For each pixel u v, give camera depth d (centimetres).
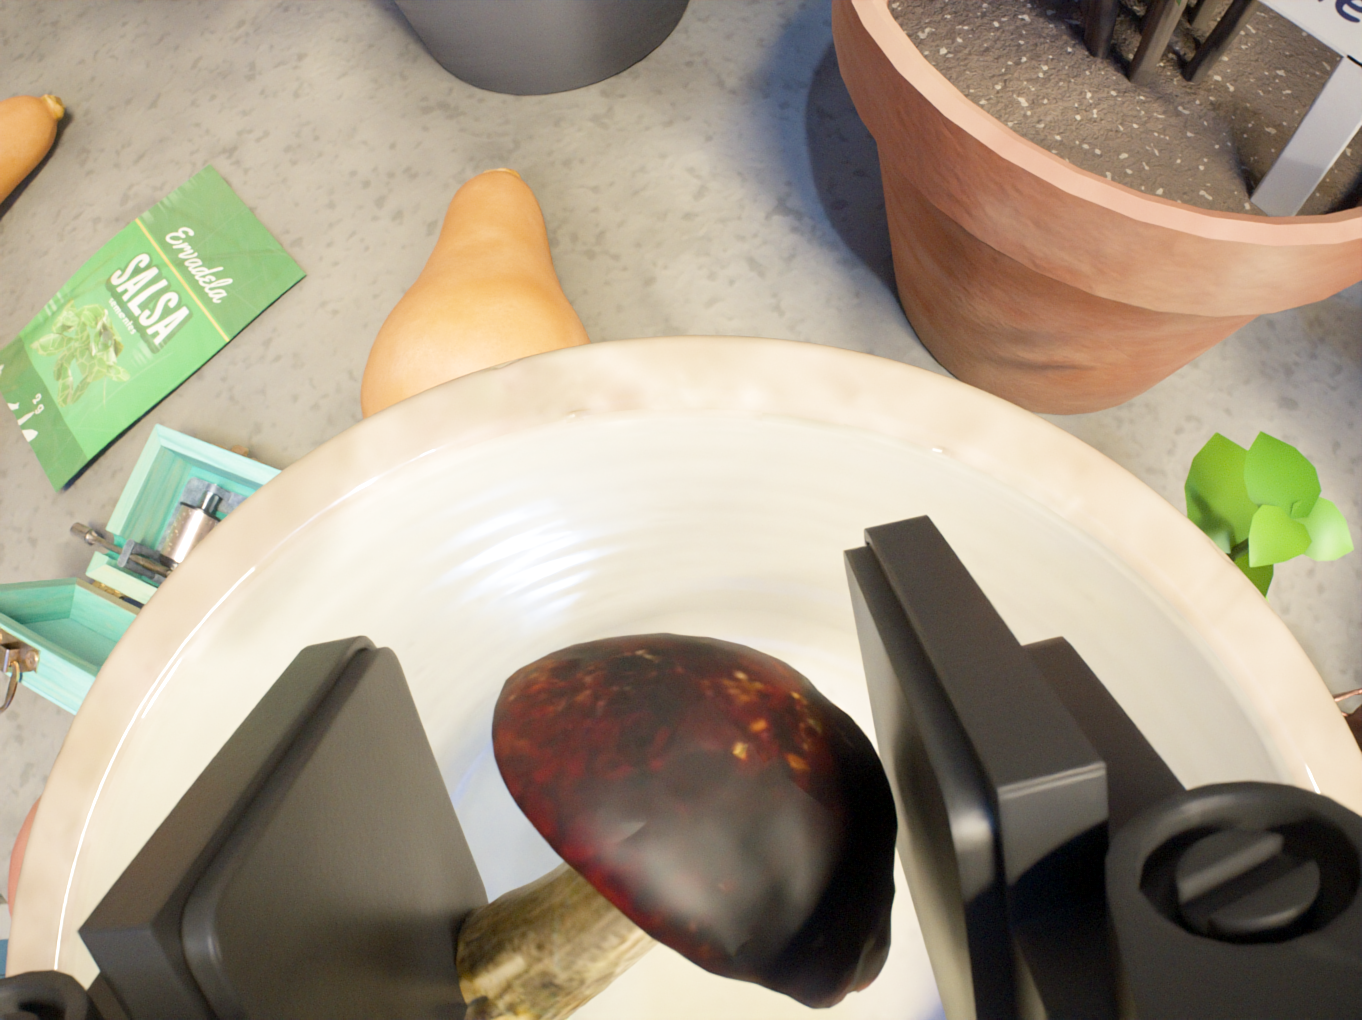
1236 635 13.0
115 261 34.4
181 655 14.5
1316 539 17.3
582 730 6.2
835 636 26.7
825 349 15.0
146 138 37.3
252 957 5.0
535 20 31.0
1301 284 17.0
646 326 32.0
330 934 5.9
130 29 39.8
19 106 35.3
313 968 5.6
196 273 34.2
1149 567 13.4
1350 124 15.7
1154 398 29.5
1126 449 29.1
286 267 34.0
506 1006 7.4
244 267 34.2
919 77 17.2
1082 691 6.2
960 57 20.9
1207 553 13.4
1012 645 5.4
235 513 15.1
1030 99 20.3
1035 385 27.0
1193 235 15.8
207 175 35.9
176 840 5.3
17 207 37.1
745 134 34.0
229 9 39.2
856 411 14.6
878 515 17.5
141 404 32.5
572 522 19.0
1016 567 16.2
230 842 5.4
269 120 36.7
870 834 6.2
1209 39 18.7
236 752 6.3
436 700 23.5
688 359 15.1
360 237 34.3
